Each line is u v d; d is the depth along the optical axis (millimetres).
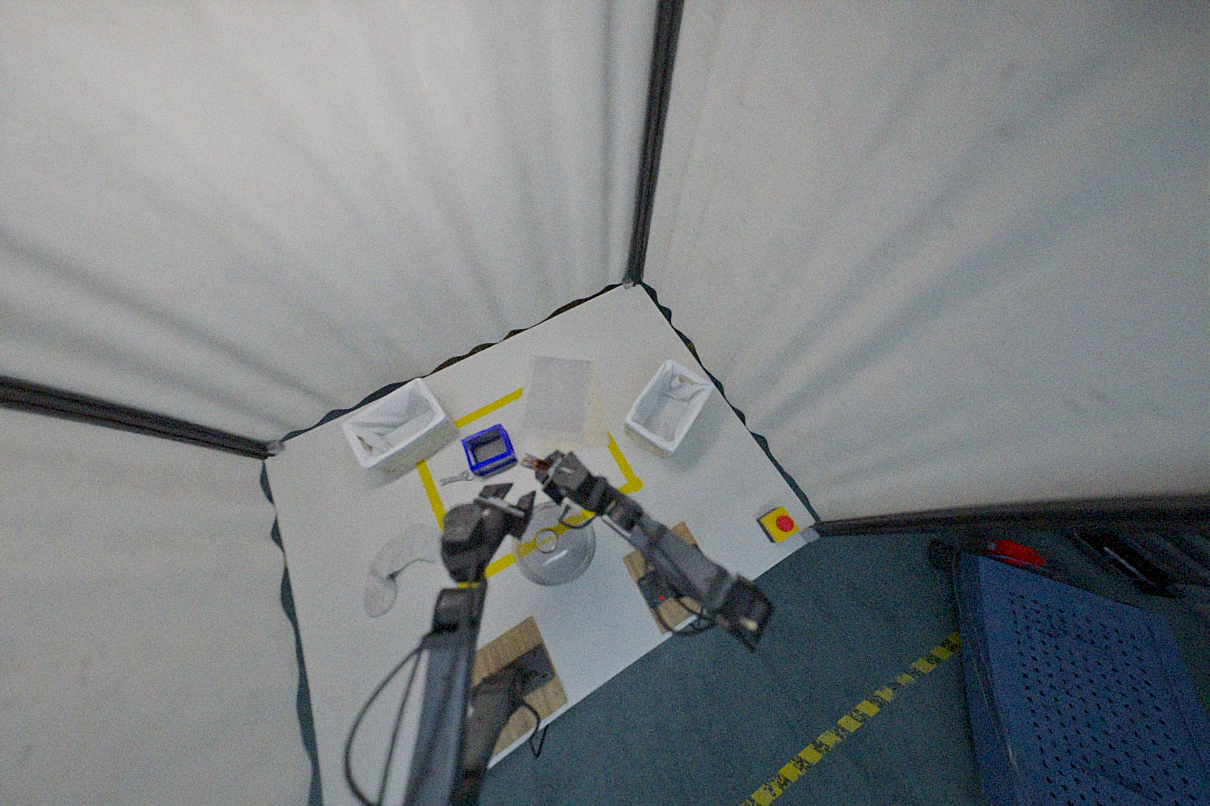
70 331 684
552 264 1104
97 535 724
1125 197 383
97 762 616
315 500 1060
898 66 464
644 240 1139
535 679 883
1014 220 430
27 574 628
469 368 1211
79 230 589
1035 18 381
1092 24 358
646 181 949
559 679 899
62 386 740
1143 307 400
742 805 1516
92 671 644
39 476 695
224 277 716
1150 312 398
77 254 606
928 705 1631
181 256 662
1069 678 1529
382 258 824
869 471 795
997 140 421
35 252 593
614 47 718
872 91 492
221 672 777
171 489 850
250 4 490
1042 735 1468
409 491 1066
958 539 1863
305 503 1058
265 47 515
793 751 1571
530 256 1011
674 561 601
